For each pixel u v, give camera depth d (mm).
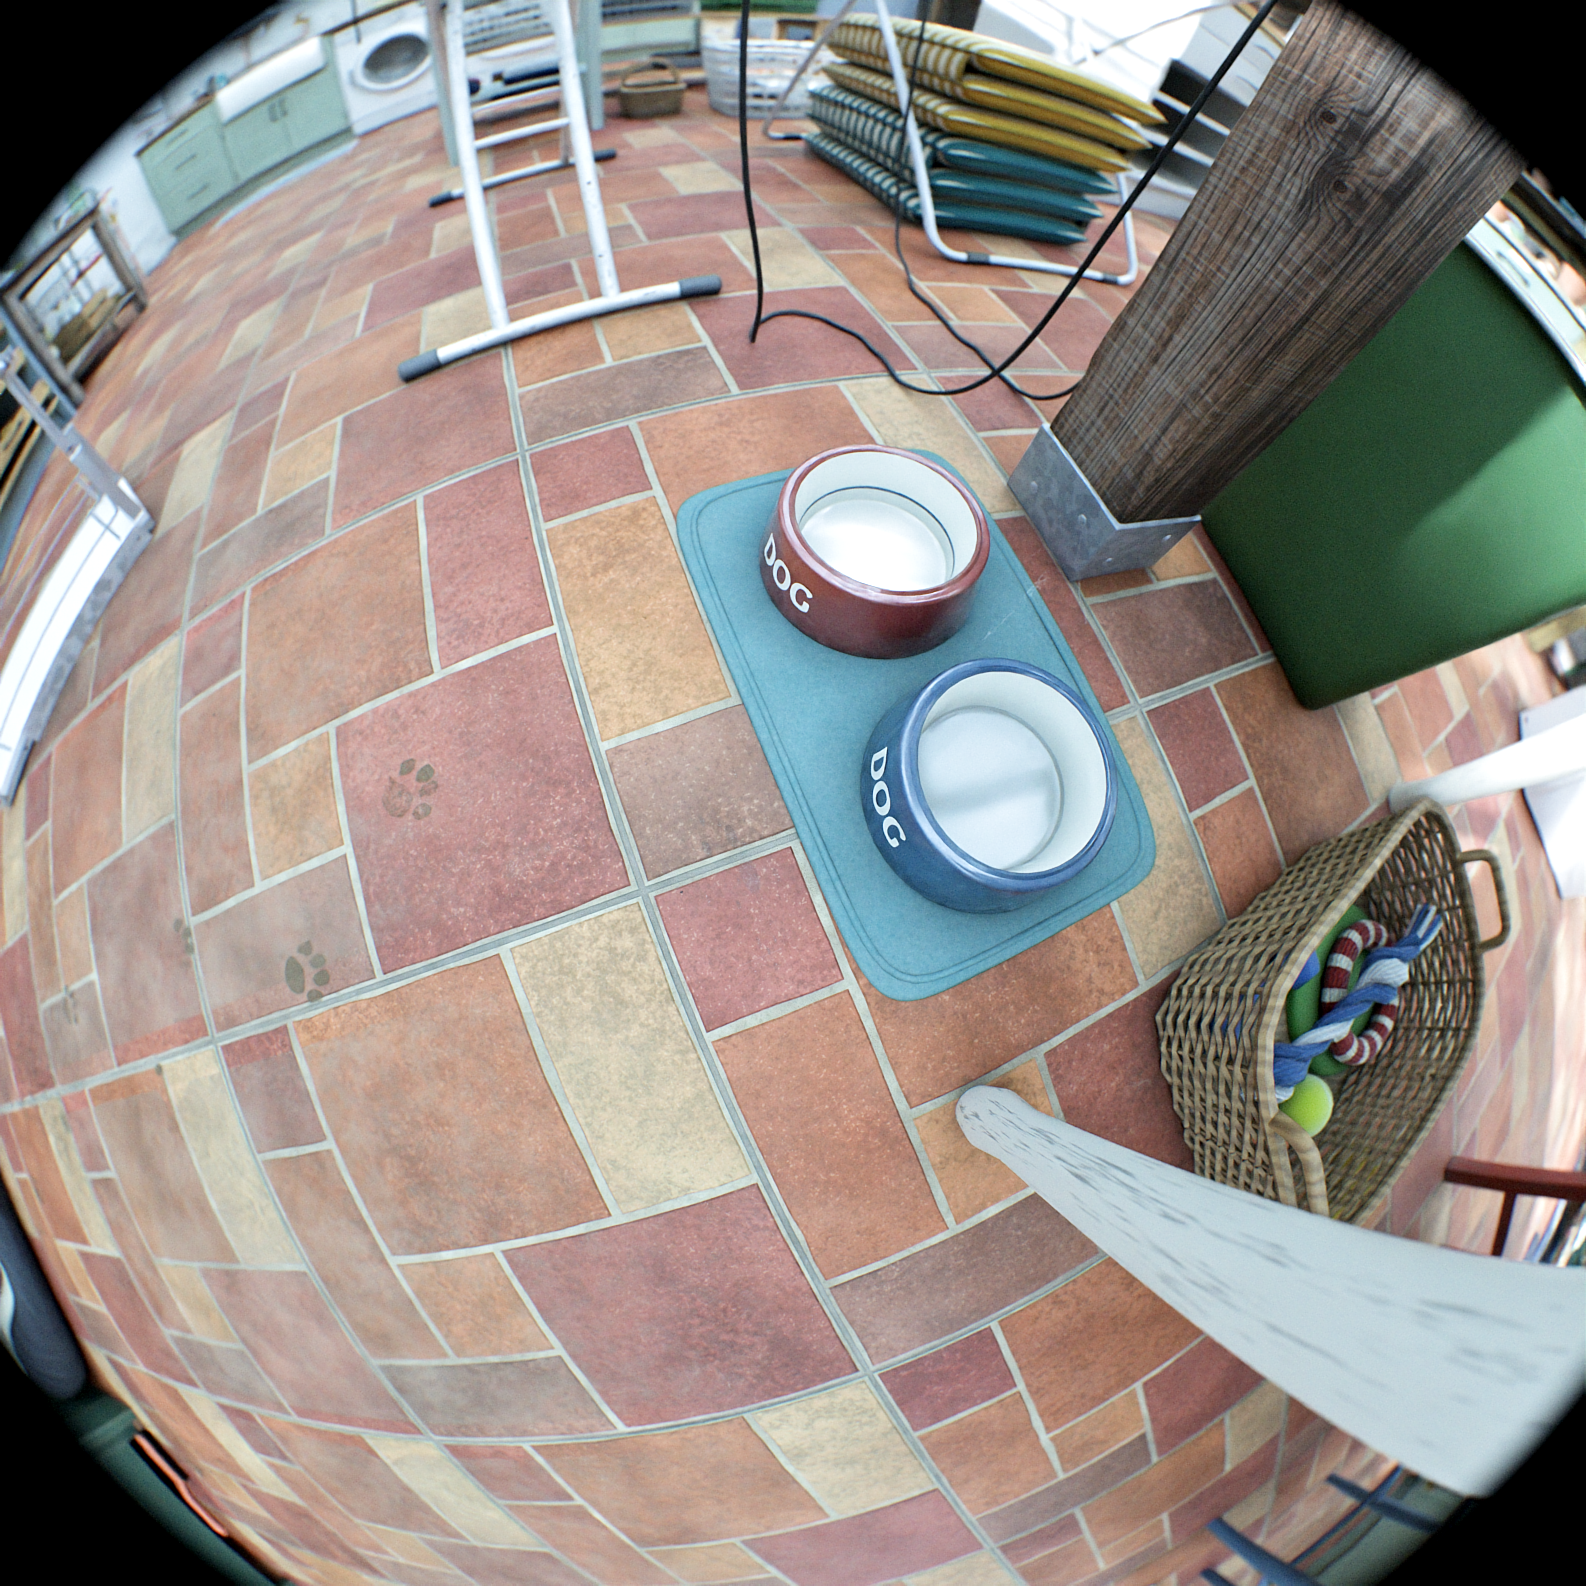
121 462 418
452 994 373
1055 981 428
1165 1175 191
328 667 409
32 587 347
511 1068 368
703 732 436
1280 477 422
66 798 326
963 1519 290
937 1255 371
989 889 372
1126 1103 413
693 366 521
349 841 385
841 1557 264
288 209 654
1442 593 297
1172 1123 413
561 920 398
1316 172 94
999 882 367
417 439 468
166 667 382
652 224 601
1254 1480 287
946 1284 366
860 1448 316
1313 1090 372
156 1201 258
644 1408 309
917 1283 364
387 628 423
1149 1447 322
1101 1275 376
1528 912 564
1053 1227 384
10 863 279
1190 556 547
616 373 510
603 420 492
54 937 290
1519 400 126
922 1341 351
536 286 542
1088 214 627
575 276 553
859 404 531
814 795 434
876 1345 347
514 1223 340
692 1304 342
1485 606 255
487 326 516
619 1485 276
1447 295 129
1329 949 435
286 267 553
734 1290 349
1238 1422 328
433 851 393
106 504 364
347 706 405
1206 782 484
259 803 377
